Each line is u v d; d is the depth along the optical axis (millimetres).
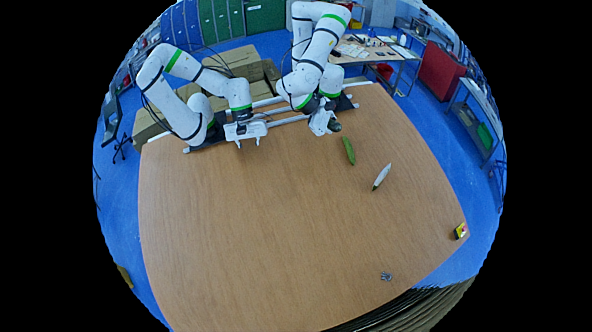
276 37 3693
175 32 2771
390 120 1255
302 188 1011
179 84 2940
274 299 747
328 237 892
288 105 1296
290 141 1151
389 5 3709
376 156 1110
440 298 579
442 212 935
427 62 2649
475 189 1989
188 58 729
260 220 927
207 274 784
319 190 1007
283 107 1286
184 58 710
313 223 925
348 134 1183
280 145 1136
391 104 1338
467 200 1916
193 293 724
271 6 3296
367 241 879
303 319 699
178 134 832
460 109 2471
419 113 2615
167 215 914
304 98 859
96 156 2217
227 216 931
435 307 515
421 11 3628
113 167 2095
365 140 1164
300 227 915
